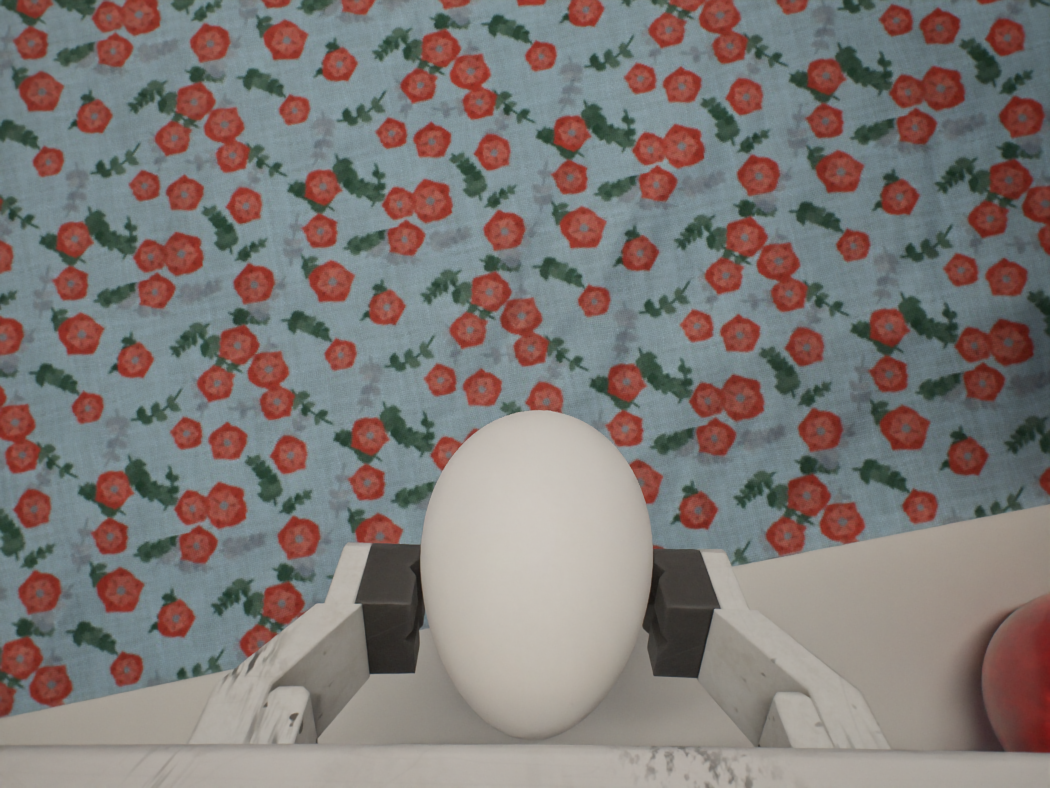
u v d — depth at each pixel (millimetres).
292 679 99
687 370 233
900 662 224
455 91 244
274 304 240
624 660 110
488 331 236
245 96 246
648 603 127
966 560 225
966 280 232
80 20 251
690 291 235
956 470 227
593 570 103
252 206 243
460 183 241
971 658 223
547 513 104
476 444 117
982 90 236
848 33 240
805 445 229
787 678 101
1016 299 231
